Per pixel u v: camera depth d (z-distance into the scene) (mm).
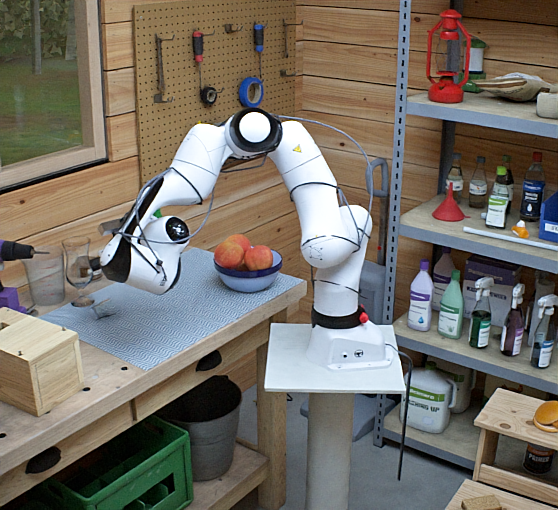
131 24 2271
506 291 2688
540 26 2451
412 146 2894
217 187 2810
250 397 3243
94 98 2262
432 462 2815
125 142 2378
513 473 2438
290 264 3348
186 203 1715
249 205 2998
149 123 2407
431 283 2657
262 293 2178
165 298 2138
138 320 2009
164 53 2383
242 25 2575
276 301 2156
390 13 2768
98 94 2271
